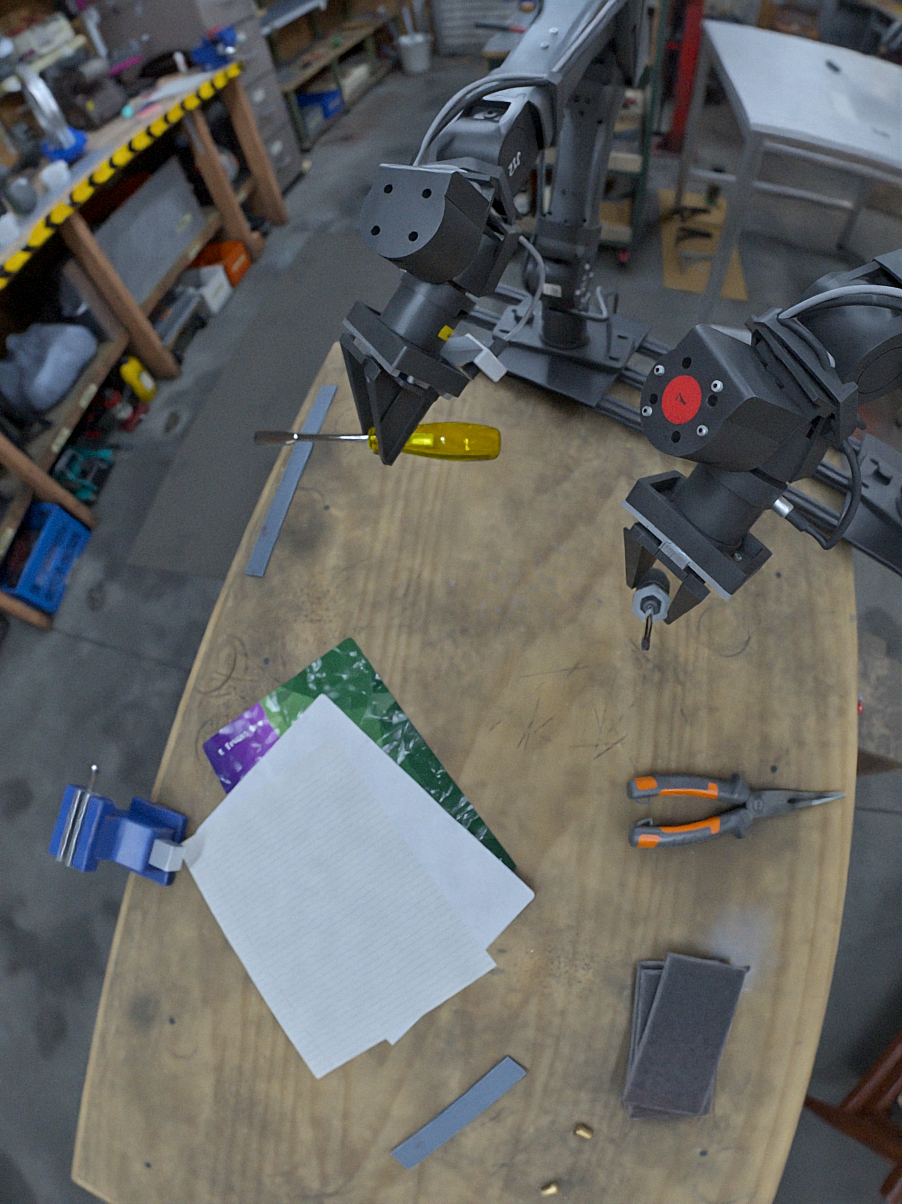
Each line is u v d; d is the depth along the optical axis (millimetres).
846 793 467
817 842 454
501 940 456
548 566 591
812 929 423
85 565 1642
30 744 1418
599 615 565
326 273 2088
